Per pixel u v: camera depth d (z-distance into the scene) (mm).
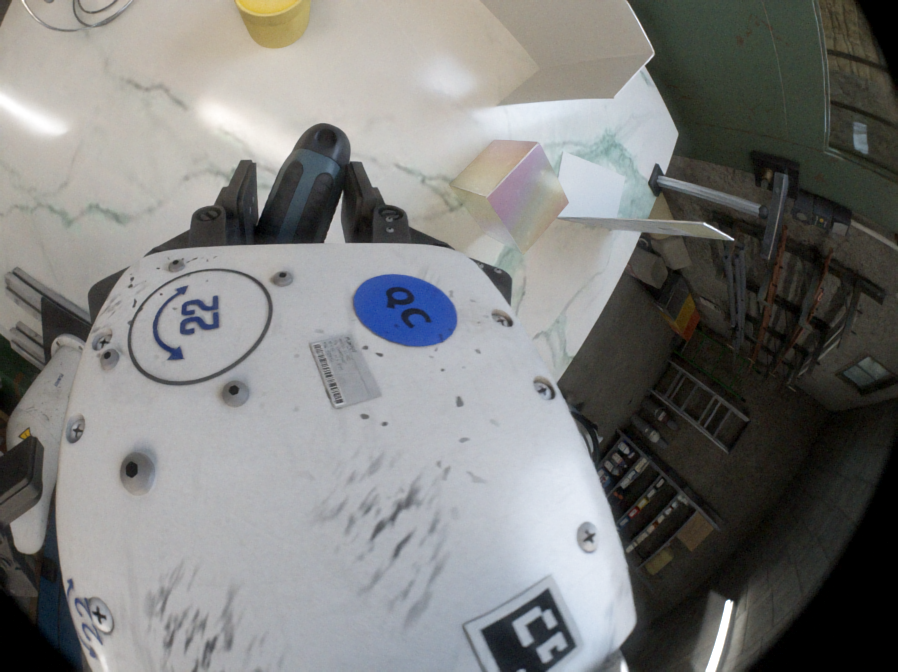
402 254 78
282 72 322
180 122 297
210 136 318
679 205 1158
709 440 2068
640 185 599
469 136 431
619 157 547
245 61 301
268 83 322
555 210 398
